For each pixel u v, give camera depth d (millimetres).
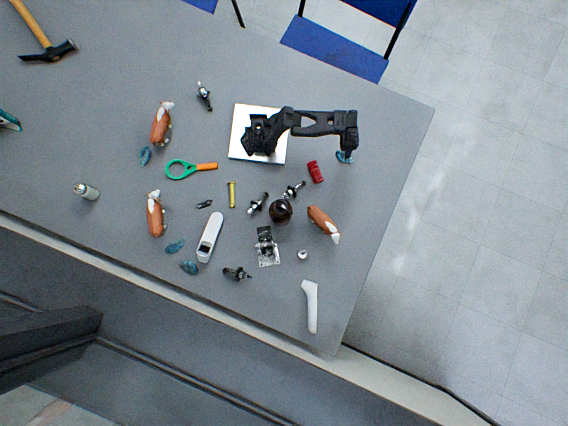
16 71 1164
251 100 1171
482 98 1985
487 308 1826
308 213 1061
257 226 1113
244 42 1198
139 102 1160
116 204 1112
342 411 775
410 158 1155
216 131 1153
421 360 1783
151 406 768
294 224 1116
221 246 1101
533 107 1984
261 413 759
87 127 1144
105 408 766
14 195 1109
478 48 2026
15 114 1145
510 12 2059
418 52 2015
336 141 1158
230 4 2030
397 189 1140
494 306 1829
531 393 1775
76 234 1097
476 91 1990
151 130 1080
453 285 1838
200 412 768
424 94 1981
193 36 1197
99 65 1174
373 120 1171
